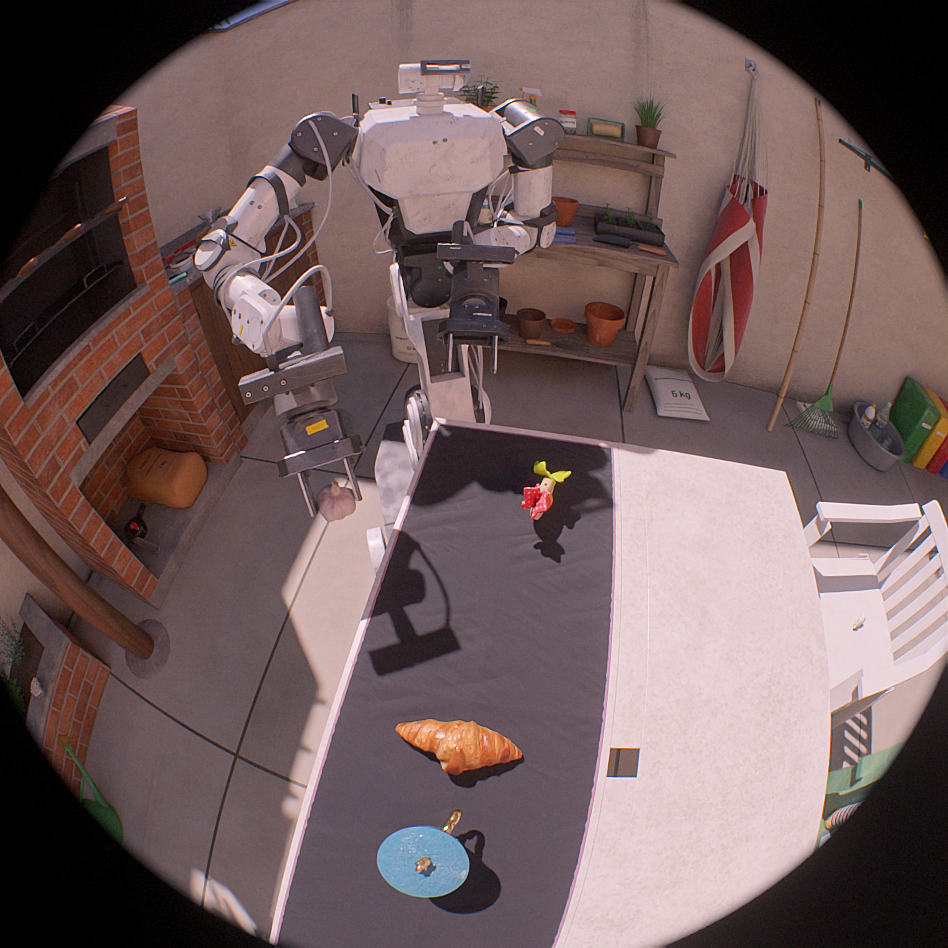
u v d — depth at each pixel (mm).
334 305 2405
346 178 1783
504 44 1133
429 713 499
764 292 1744
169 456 1500
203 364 1466
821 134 885
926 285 1116
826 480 1679
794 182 1225
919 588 1147
